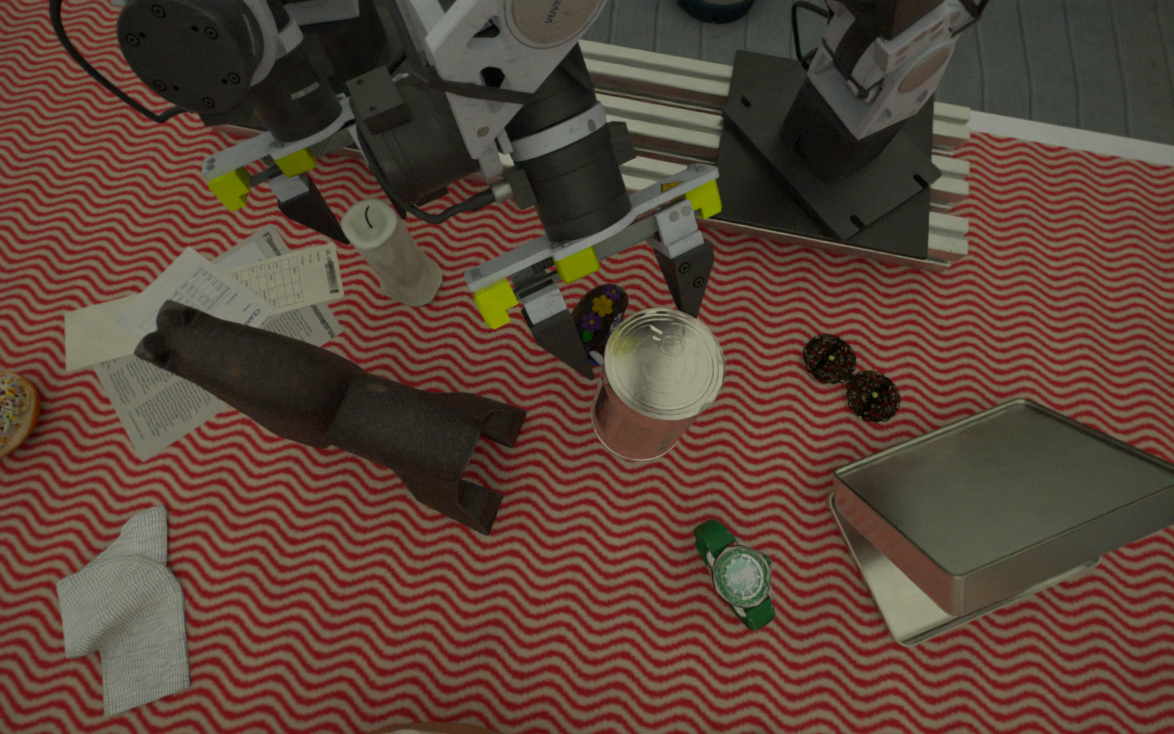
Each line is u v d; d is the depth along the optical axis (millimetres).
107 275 539
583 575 456
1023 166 575
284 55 343
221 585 454
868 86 397
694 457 485
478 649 440
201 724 425
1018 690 430
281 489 477
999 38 1571
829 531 466
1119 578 455
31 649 440
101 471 482
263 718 426
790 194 512
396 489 477
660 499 474
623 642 441
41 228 555
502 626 445
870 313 526
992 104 1501
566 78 264
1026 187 567
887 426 493
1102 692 430
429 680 433
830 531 466
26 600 451
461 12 187
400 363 512
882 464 447
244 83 288
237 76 285
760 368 509
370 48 532
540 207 302
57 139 587
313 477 481
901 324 522
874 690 431
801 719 425
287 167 385
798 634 443
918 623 444
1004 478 402
